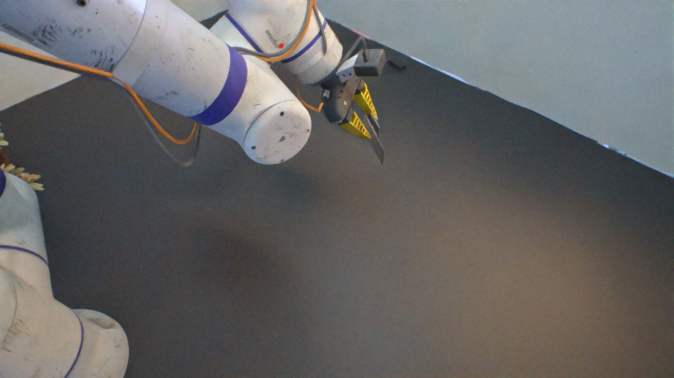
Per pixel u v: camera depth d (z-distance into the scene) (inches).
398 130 38.85
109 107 41.50
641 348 25.25
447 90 43.00
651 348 25.25
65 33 11.11
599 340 25.59
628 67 32.09
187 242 30.63
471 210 32.44
